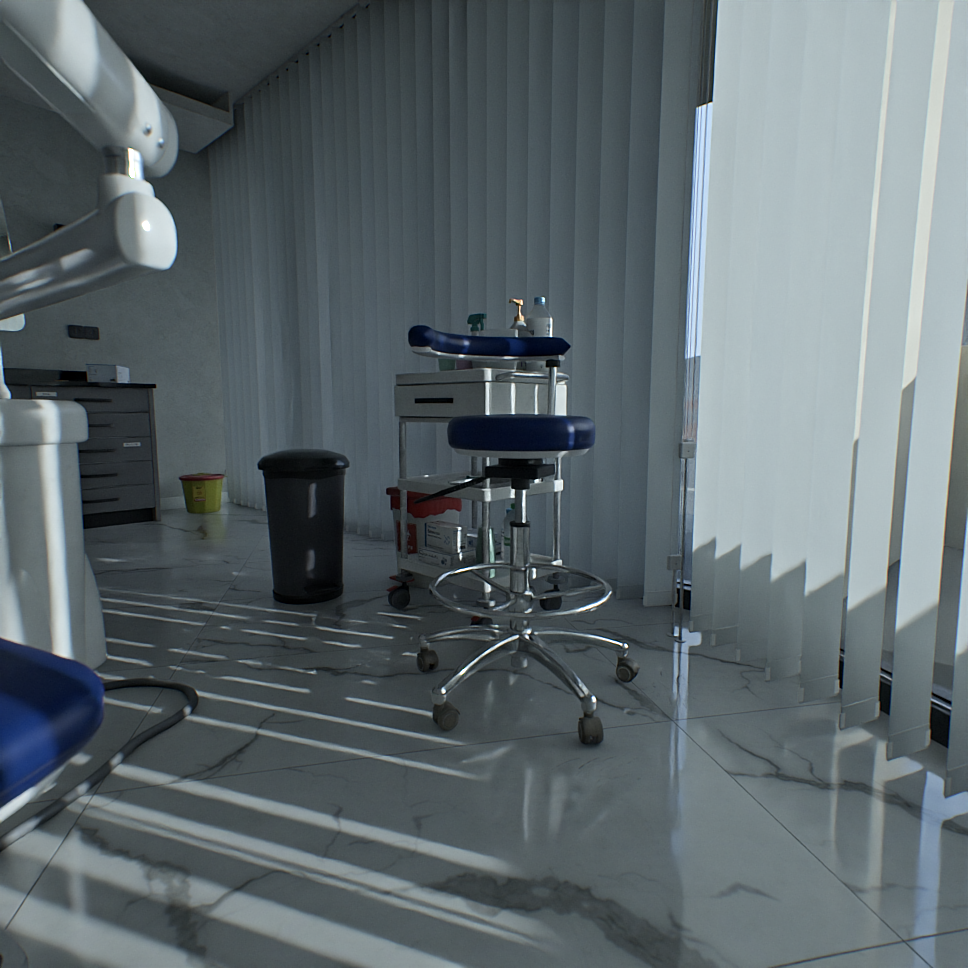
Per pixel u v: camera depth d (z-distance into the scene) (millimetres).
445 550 2190
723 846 1038
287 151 3700
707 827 1083
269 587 2524
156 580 2634
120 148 685
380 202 3117
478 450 1408
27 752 542
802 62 1582
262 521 4009
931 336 1172
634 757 1295
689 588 2250
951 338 1198
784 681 1660
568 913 900
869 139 1379
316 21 3273
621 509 2247
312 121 3440
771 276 1621
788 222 1623
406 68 2898
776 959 831
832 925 886
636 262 2155
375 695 1571
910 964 829
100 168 4059
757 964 824
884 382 1312
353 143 3235
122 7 3192
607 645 1636
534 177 2423
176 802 1154
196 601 2344
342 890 942
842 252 1386
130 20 3294
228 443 4626
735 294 1728
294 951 840
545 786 1195
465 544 2202
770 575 1735
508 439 1362
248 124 3982
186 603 2321
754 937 864
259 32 3372
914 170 1278
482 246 2690
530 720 1445
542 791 1180
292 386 3854
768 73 1546
